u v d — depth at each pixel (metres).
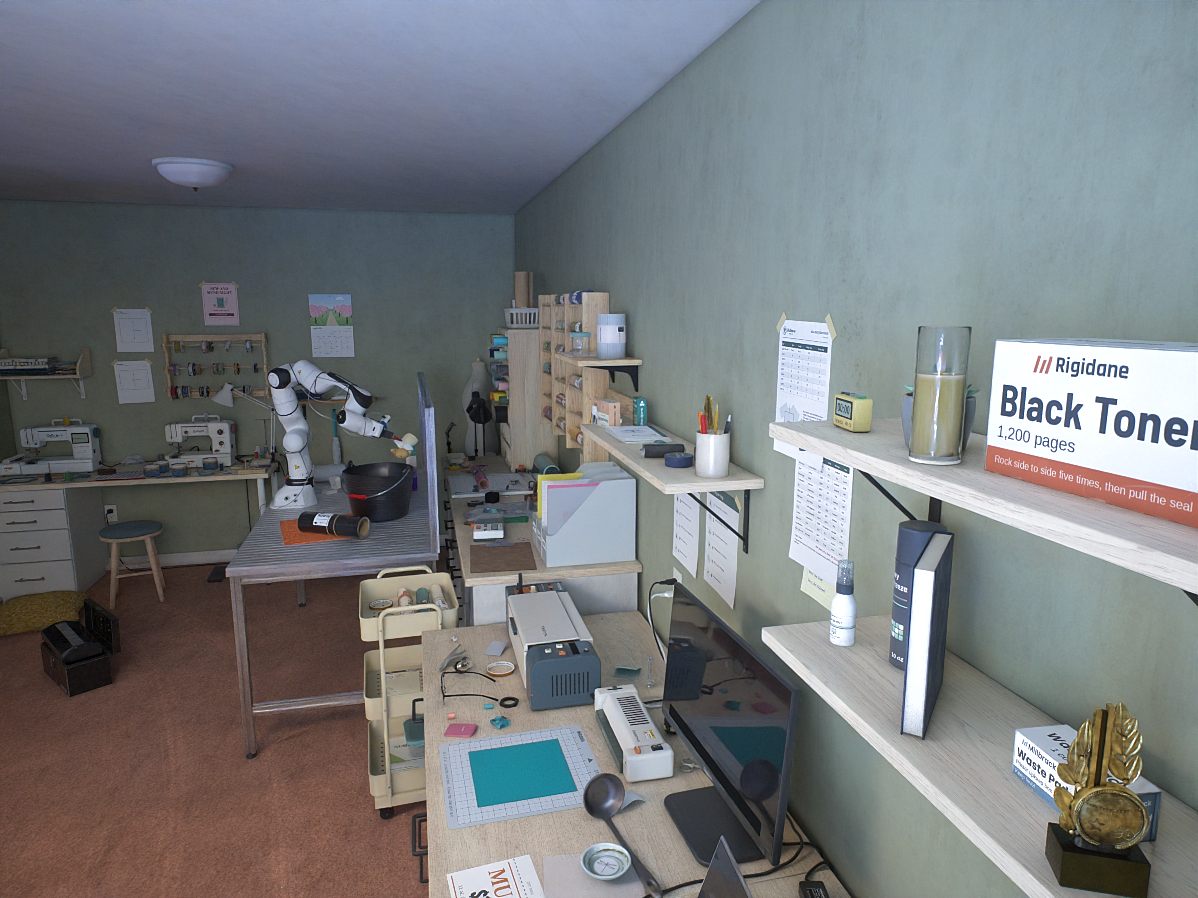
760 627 1.827
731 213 1.884
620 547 2.800
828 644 1.191
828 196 1.449
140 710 3.572
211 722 3.466
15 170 3.861
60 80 2.299
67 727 3.435
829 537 1.496
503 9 1.730
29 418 5.179
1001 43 1.020
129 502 5.409
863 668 1.113
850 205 1.379
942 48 1.130
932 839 1.235
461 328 5.722
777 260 1.660
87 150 3.344
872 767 1.392
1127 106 0.849
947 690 1.051
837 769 1.511
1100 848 0.694
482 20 1.797
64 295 5.102
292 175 3.968
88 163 3.654
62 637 3.988
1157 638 0.841
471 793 1.745
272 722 3.462
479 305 5.724
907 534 1.076
